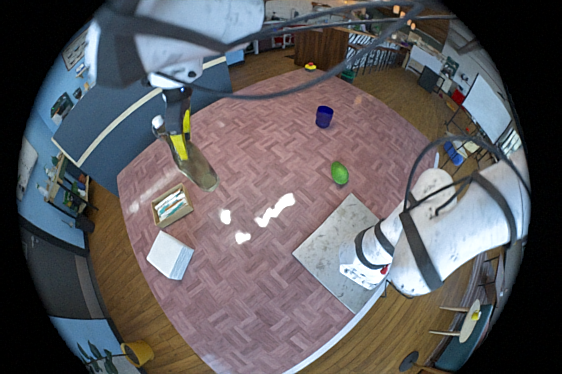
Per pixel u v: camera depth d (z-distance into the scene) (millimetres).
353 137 750
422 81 2812
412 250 160
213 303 444
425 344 577
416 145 748
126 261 1100
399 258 177
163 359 669
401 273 161
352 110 861
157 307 938
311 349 361
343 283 452
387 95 2291
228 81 1105
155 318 883
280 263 508
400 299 920
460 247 98
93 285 884
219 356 345
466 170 1528
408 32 2938
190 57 98
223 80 1068
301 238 543
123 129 745
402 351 635
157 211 581
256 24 96
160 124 243
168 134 265
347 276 458
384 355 670
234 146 730
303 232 552
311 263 489
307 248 512
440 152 1669
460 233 101
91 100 402
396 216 277
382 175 648
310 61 2405
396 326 801
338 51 1841
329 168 665
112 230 1237
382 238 293
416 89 2795
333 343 367
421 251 145
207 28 71
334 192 616
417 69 3801
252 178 651
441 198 167
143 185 656
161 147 763
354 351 760
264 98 148
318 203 598
